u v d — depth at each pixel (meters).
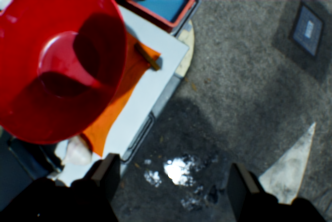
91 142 0.485
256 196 0.099
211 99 1.450
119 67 0.385
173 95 1.428
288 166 1.526
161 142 1.439
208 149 1.465
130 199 1.444
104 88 0.439
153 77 0.490
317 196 1.582
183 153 1.452
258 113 1.482
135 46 0.462
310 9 1.477
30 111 0.405
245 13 1.436
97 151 0.487
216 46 1.433
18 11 0.343
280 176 1.528
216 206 1.494
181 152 1.451
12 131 0.328
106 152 0.490
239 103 1.467
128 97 0.486
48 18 0.413
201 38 1.422
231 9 1.427
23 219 0.066
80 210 0.073
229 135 1.473
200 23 1.416
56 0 0.376
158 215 1.466
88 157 0.439
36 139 0.337
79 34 0.462
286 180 1.532
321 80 1.518
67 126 0.388
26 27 0.391
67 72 0.466
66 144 0.482
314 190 1.573
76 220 0.096
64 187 0.101
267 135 1.498
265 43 1.460
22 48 0.412
